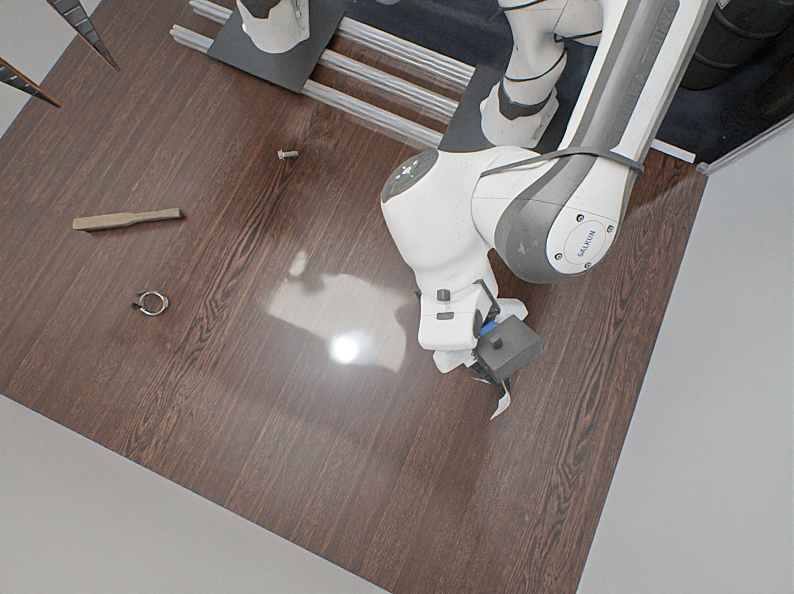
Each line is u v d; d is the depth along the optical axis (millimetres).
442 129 937
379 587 742
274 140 927
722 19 1529
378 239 881
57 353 825
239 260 868
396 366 826
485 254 373
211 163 914
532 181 264
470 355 456
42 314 840
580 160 237
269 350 830
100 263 864
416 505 773
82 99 944
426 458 790
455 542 760
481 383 820
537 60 654
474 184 331
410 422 803
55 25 930
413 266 360
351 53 976
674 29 215
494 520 769
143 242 874
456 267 349
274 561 680
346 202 898
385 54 974
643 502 681
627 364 831
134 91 950
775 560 451
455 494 777
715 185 878
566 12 552
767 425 528
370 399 812
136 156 916
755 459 524
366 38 951
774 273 623
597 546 744
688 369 714
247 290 855
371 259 871
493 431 801
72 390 810
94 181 902
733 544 504
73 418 799
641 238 887
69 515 575
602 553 723
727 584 490
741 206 765
